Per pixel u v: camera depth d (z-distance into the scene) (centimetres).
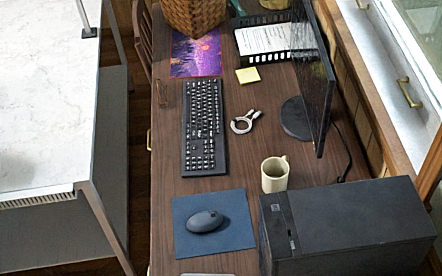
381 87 130.8
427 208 104.5
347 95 159.2
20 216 199.0
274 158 132.9
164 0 180.6
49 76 171.3
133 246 211.0
